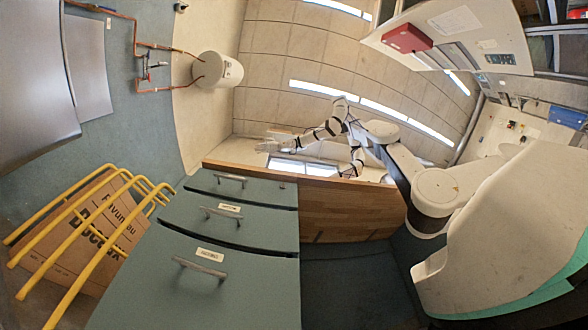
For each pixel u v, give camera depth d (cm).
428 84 176.2
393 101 205.1
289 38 158.7
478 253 5.9
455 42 33.8
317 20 141.2
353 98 201.6
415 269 26.7
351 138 100.1
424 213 24.7
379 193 60.7
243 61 175.8
